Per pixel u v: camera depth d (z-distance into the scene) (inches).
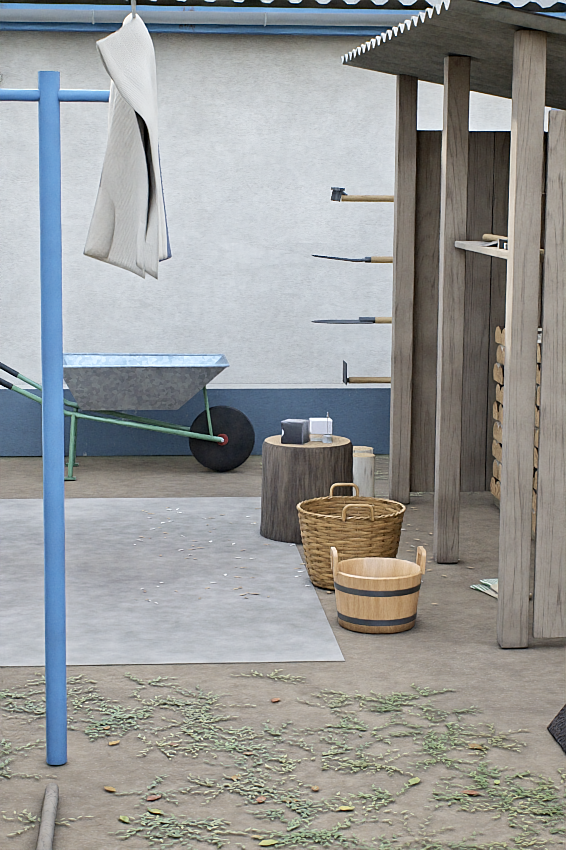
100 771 175.92
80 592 249.89
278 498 284.88
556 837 159.44
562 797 168.99
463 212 262.53
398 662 216.05
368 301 370.36
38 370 366.40
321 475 282.90
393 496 318.72
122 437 369.97
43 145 167.78
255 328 369.10
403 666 214.31
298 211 366.10
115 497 323.64
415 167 309.82
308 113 363.16
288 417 372.48
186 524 298.68
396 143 310.70
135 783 172.56
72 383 336.46
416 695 201.70
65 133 359.39
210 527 296.33
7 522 299.08
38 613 237.84
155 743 184.68
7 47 355.71
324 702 199.47
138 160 91.61
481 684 207.03
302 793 170.18
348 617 230.17
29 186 360.39
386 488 335.25
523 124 212.24
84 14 341.03
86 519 302.23
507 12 205.48
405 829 161.07
